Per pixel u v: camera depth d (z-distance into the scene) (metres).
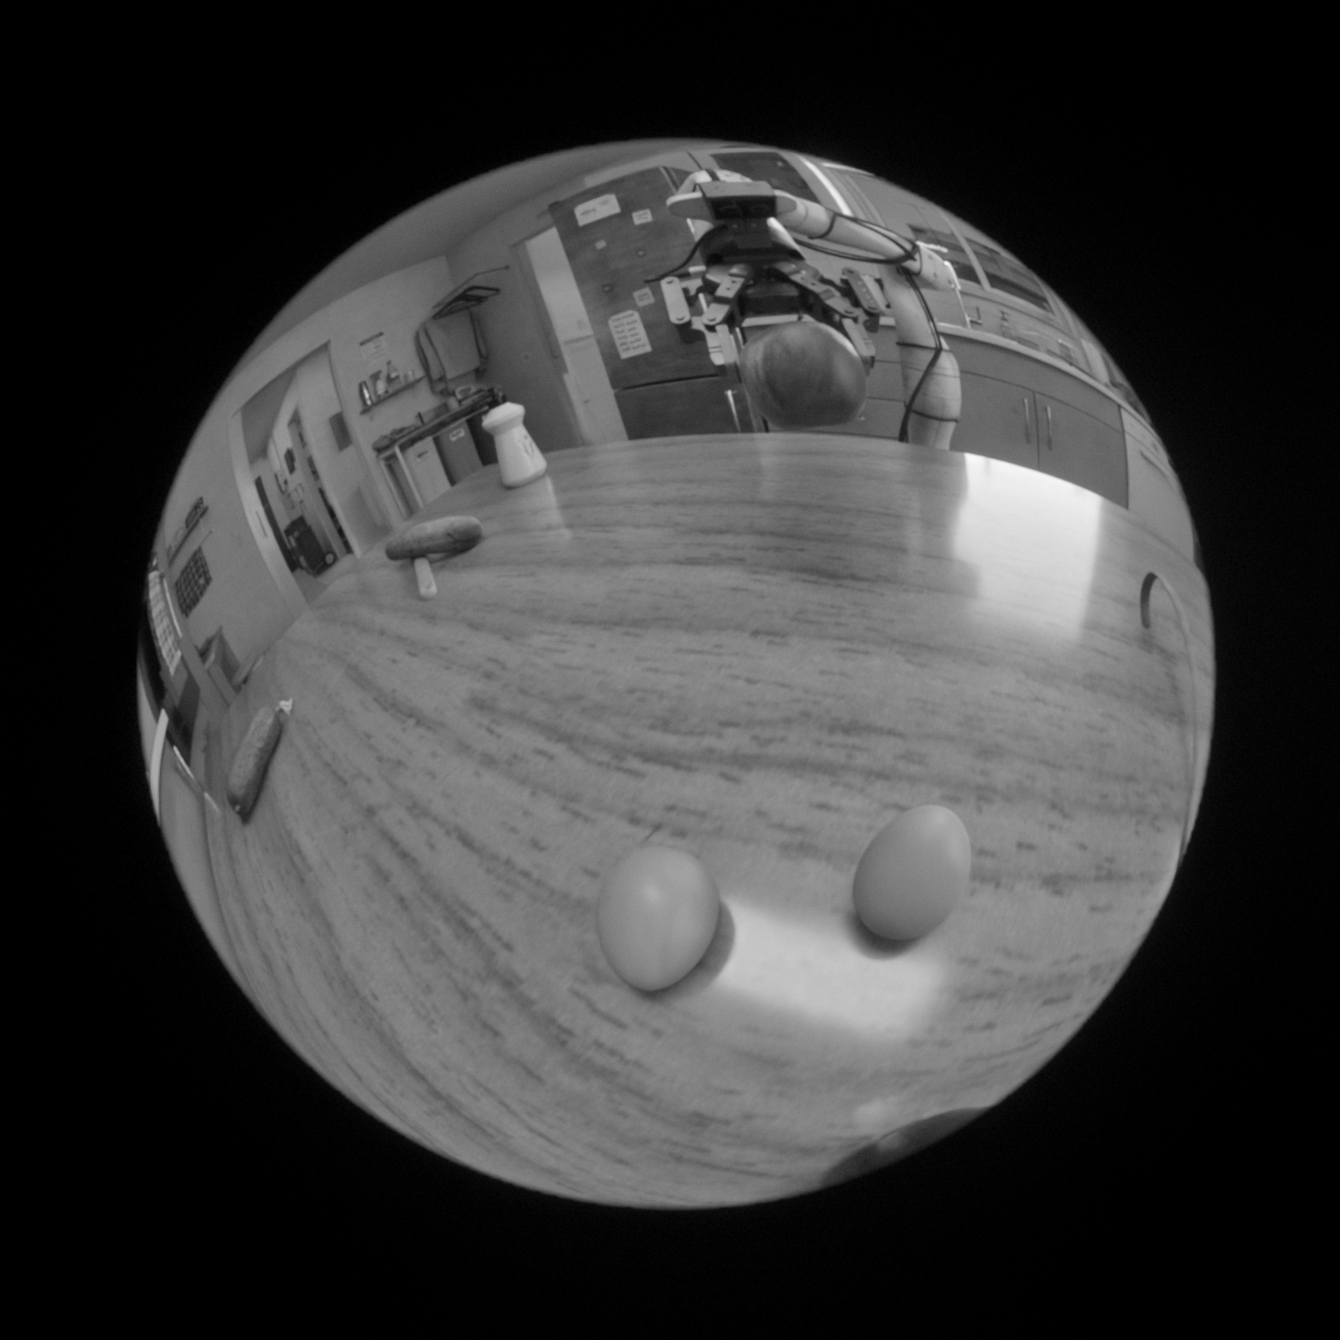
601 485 0.543
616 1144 0.087
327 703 0.362
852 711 0.219
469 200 0.814
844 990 0.128
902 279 0.354
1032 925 0.112
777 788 0.201
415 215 0.588
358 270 0.966
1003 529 0.298
